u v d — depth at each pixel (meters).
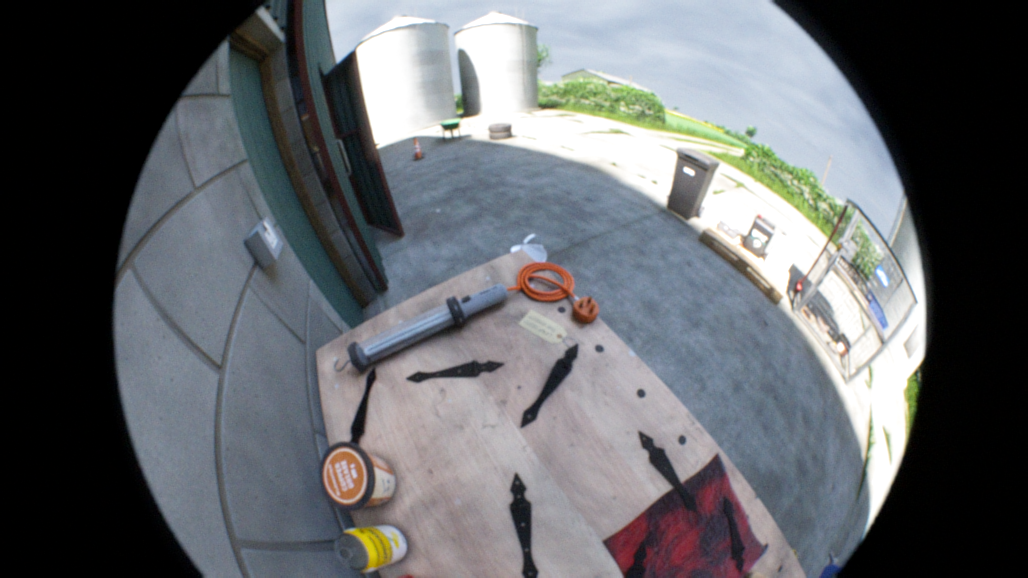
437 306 0.549
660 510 0.274
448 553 0.251
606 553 0.244
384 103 6.986
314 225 1.120
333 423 0.373
